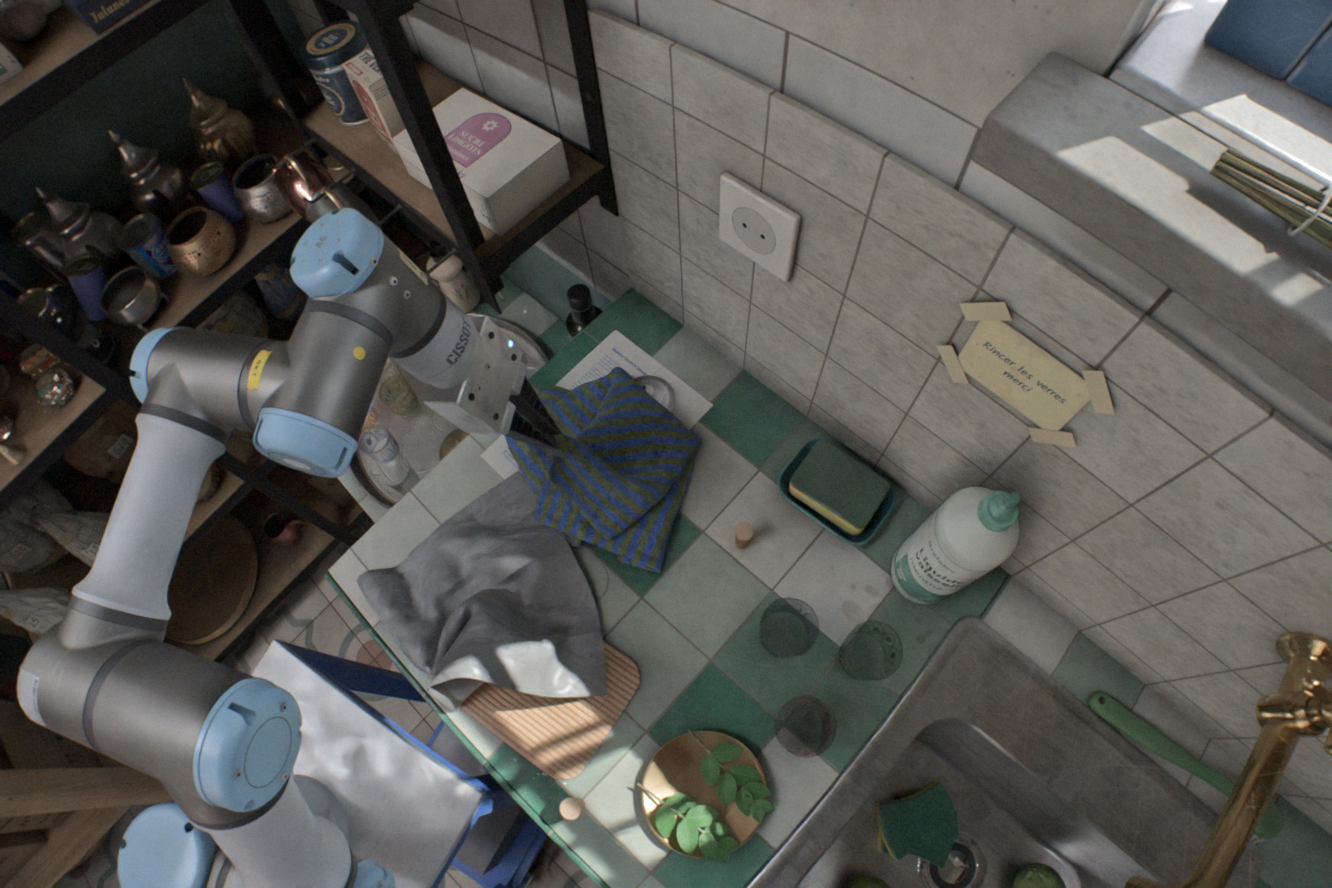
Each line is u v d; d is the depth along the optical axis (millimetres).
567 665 666
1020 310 434
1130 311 365
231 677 328
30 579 1133
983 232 410
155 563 361
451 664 599
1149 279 350
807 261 574
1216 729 579
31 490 1049
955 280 461
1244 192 239
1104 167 259
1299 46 266
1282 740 384
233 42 1008
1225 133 268
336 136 772
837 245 529
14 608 957
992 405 527
